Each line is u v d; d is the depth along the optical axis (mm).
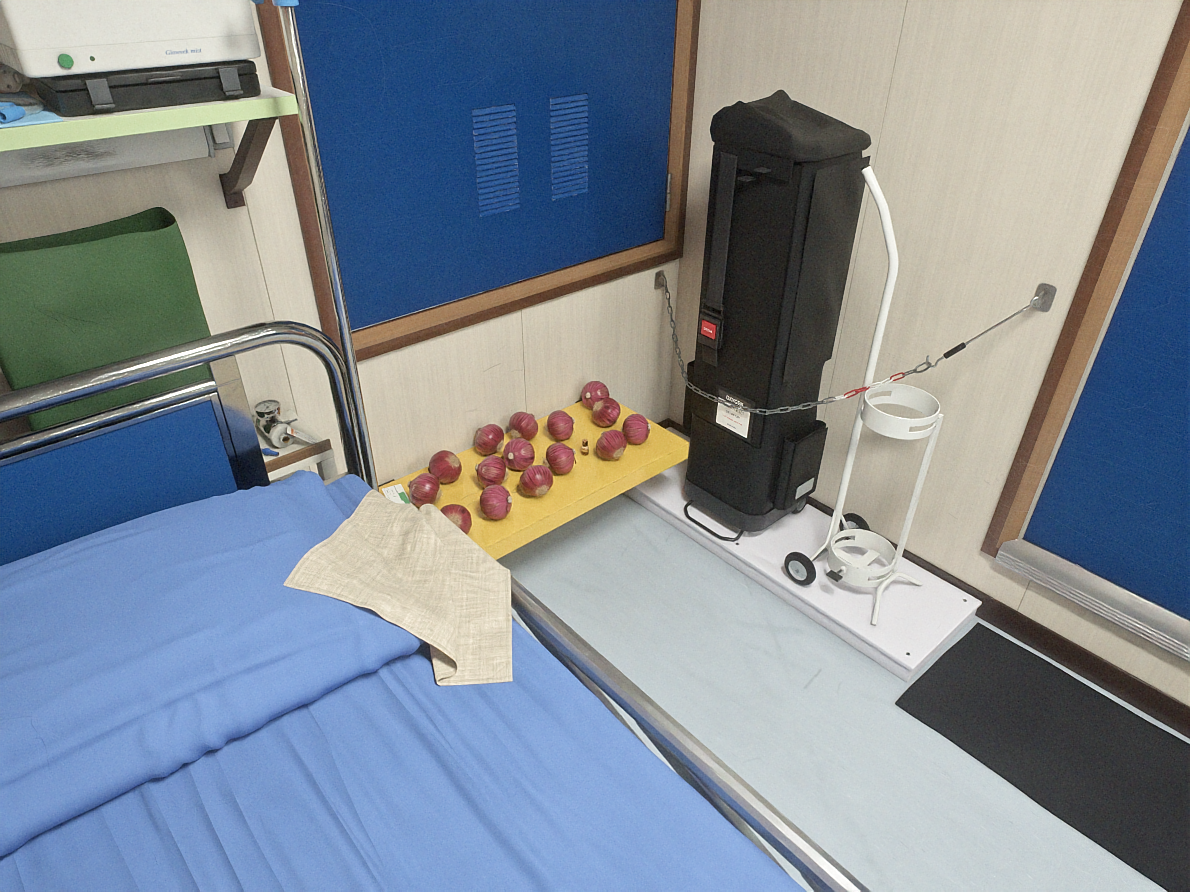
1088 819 1502
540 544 2166
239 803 844
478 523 1789
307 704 955
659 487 2298
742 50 1877
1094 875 1422
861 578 1877
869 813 1517
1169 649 1609
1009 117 1495
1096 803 1533
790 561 1949
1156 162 1341
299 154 1442
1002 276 1613
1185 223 1357
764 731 1670
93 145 1182
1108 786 1564
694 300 2301
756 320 1776
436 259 1758
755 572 2037
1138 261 1431
